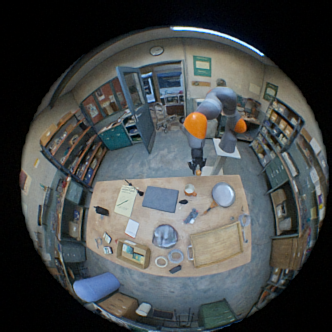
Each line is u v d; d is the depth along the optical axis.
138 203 0.762
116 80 1.987
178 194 0.768
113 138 2.060
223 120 1.594
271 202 1.210
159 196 0.755
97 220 0.694
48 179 0.568
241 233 0.493
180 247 0.560
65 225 0.901
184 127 0.438
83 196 1.798
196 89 1.366
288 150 0.736
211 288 0.663
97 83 0.705
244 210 0.620
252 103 1.238
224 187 0.746
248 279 0.531
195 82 1.185
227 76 0.833
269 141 1.179
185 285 0.783
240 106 1.360
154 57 0.557
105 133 1.857
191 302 0.511
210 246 0.528
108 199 0.806
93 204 0.790
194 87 1.322
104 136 1.921
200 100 1.423
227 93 0.320
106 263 0.962
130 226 0.657
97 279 0.446
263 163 1.528
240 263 0.393
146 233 0.632
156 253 0.546
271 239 0.825
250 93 0.992
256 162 1.752
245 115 1.514
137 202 0.767
